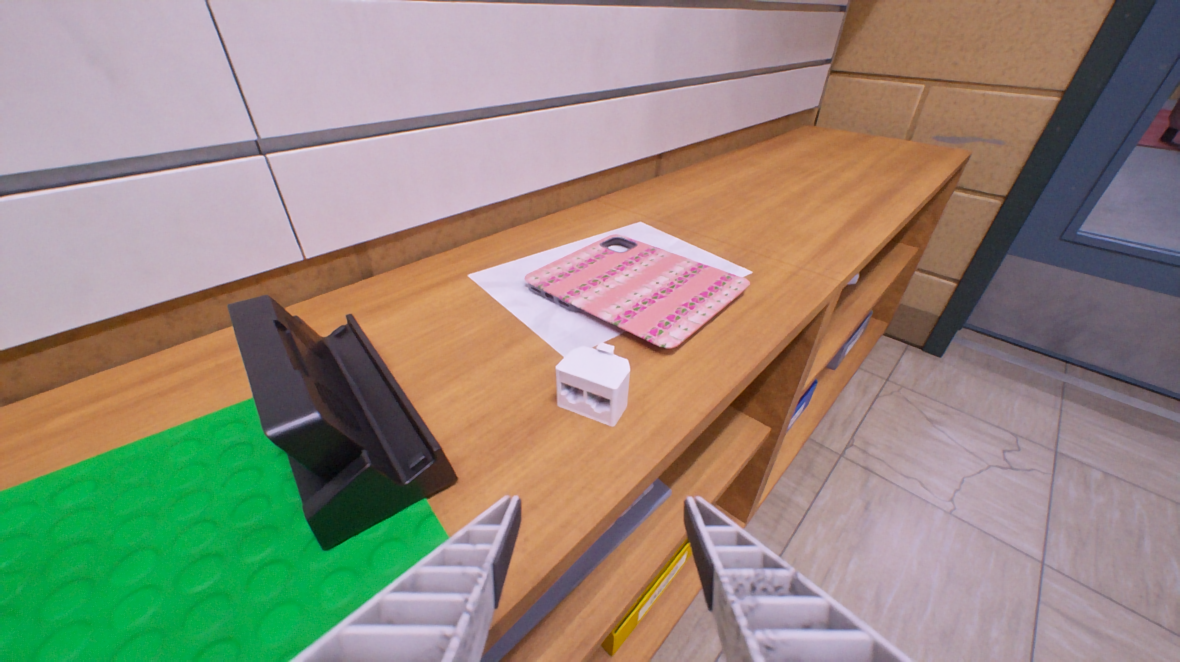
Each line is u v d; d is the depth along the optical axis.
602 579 0.446
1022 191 0.992
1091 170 1.055
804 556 0.780
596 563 0.451
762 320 0.424
